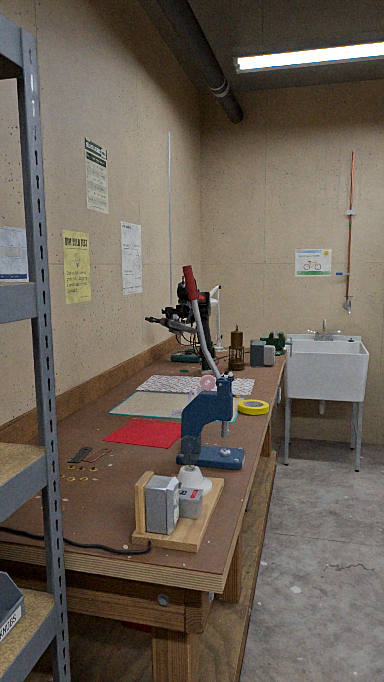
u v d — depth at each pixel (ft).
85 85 6.234
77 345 6.235
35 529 3.368
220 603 5.854
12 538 3.259
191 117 11.591
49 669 4.912
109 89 6.959
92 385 6.536
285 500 9.722
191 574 2.927
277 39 9.337
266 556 7.862
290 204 12.299
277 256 12.577
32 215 2.516
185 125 11.079
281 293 12.699
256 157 12.321
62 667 2.976
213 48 9.708
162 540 3.126
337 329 12.498
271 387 7.215
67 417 5.851
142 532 3.190
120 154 7.425
